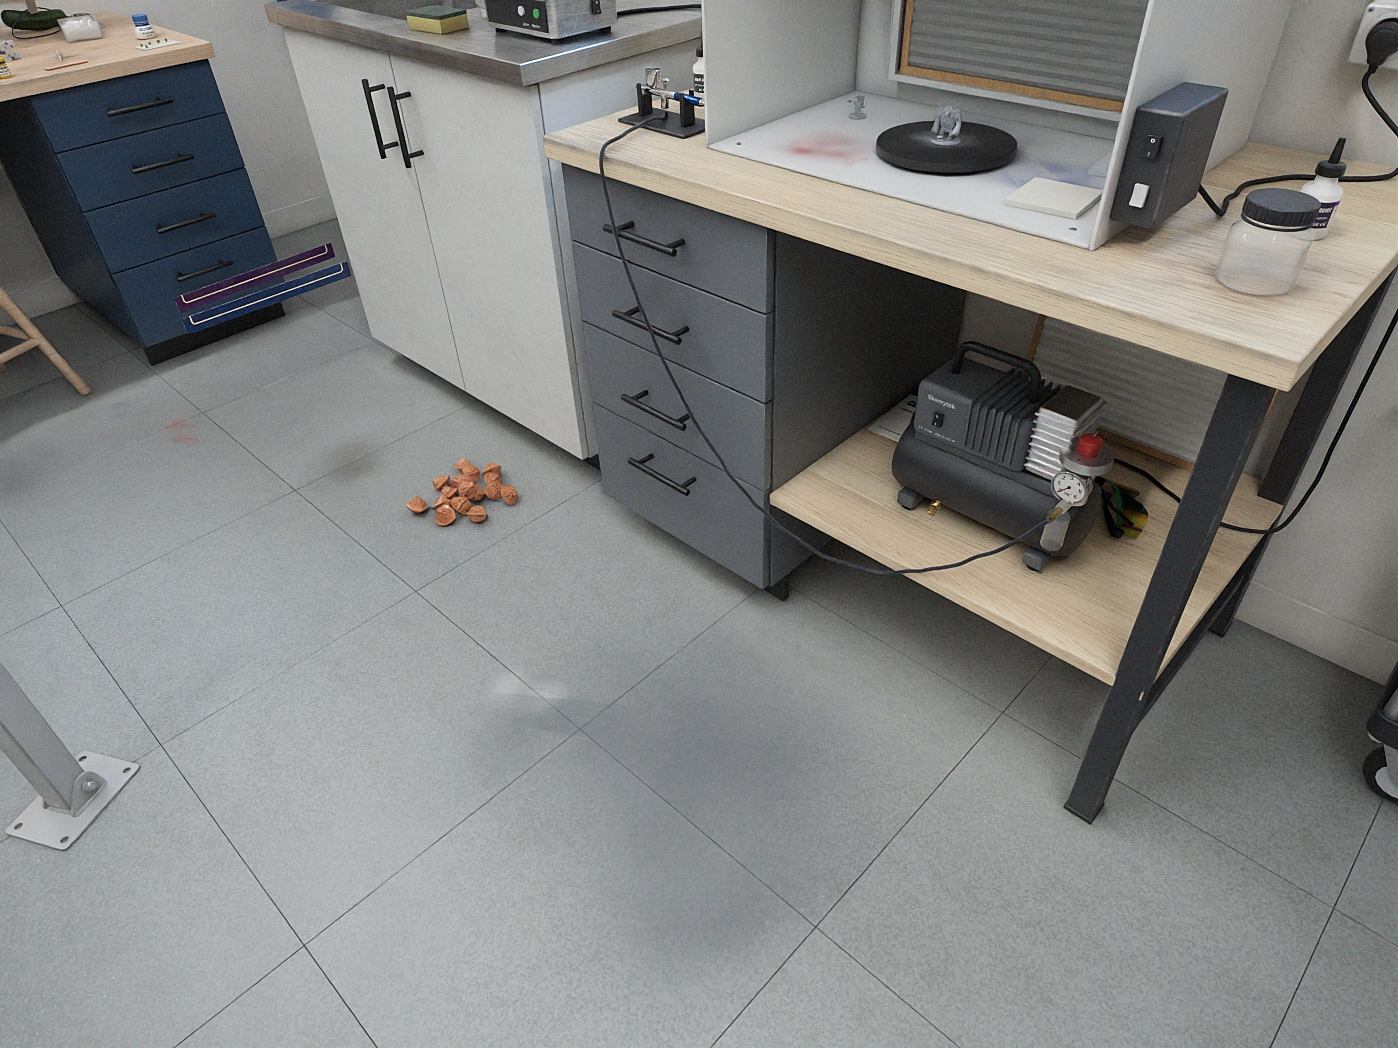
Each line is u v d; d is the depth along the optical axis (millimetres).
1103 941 1232
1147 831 1354
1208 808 1379
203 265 2496
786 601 1755
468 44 1600
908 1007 1176
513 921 1285
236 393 2441
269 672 1665
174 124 2312
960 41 1369
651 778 1459
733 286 1332
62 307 2892
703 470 1608
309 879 1347
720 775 1458
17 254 2756
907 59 1438
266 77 3043
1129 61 1223
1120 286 961
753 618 1723
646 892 1311
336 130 2058
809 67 1444
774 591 1759
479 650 1687
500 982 1221
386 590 1822
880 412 1692
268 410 2368
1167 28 921
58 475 2177
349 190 2156
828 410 1551
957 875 1312
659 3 1815
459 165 1776
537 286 1789
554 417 1992
